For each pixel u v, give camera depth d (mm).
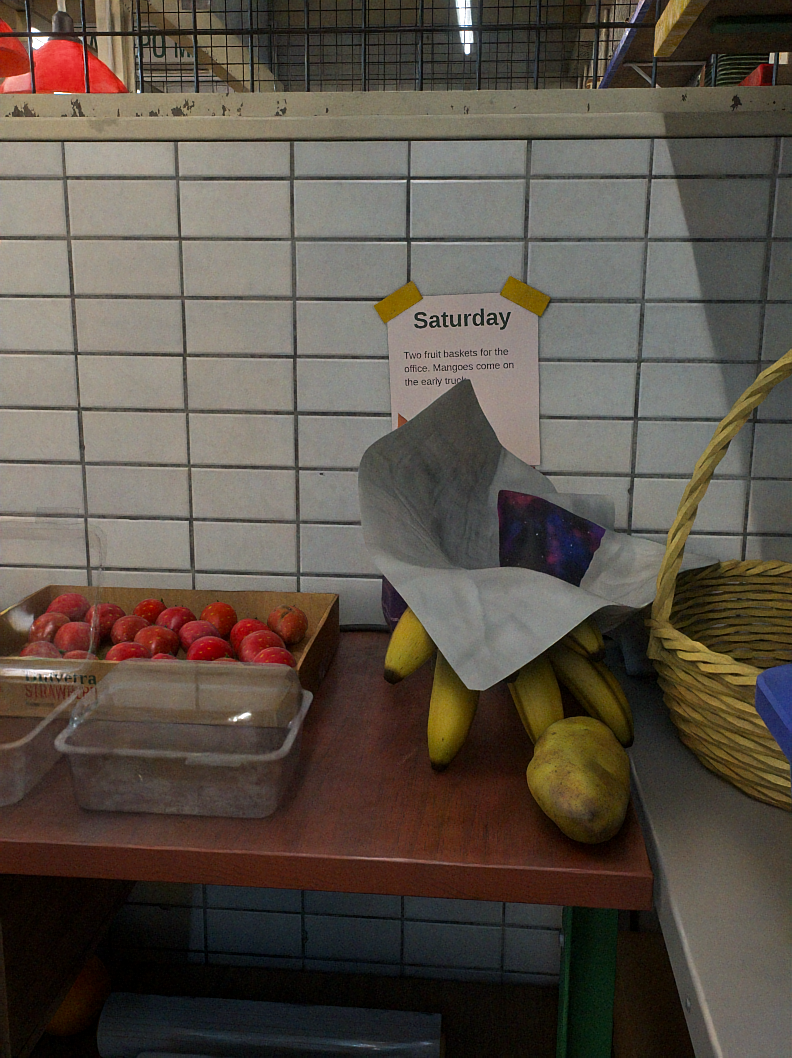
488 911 1015
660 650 661
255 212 891
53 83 2144
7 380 944
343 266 894
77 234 910
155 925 1053
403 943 1031
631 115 844
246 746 684
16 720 724
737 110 873
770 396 885
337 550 950
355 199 881
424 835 572
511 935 1018
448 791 624
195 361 924
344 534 946
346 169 877
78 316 925
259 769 651
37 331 932
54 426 950
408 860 548
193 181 891
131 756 668
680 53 810
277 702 708
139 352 927
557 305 885
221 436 937
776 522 907
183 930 1052
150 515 959
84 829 577
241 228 895
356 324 904
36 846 566
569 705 758
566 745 580
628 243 868
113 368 933
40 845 565
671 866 543
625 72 2285
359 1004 978
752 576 813
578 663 681
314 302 903
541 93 884
